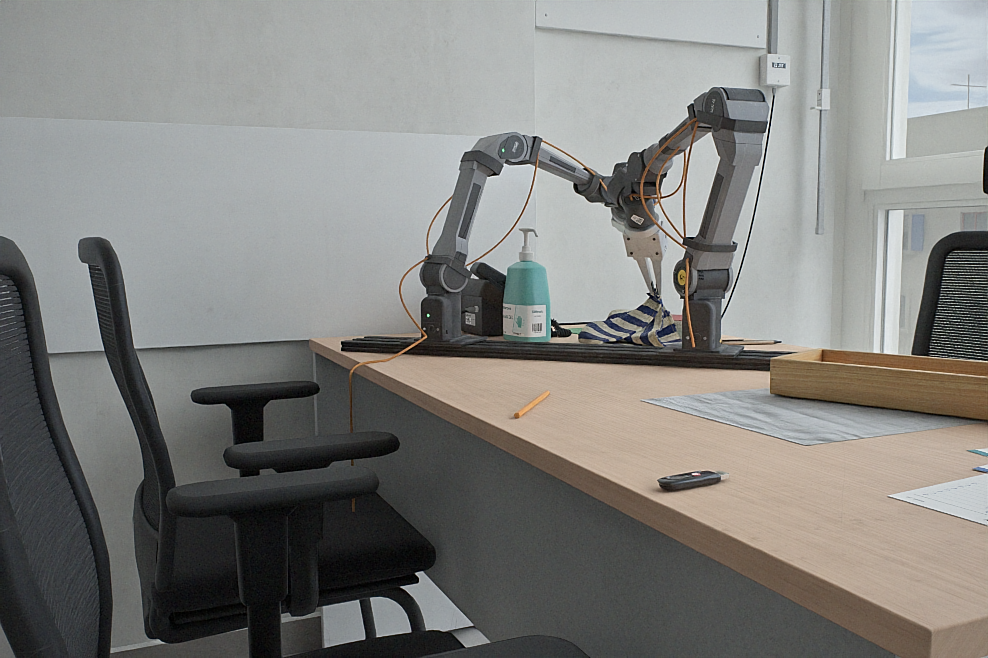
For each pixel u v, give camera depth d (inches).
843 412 42.81
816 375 45.37
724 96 54.00
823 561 23.27
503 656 25.12
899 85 93.78
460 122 83.82
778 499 28.81
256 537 43.07
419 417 62.45
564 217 92.68
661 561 35.16
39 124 69.14
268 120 76.82
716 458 34.25
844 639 26.37
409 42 81.15
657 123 96.12
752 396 47.36
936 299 81.38
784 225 104.34
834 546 24.39
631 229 67.40
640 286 97.19
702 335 57.85
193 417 76.63
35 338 36.63
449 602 85.04
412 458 64.43
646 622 36.42
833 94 105.44
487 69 84.41
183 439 76.47
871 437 37.58
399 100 81.28
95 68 71.10
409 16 80.92
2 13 68.20
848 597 21.28
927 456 34.24
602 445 36.59
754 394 47.96
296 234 77.83
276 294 77.62
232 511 41.52
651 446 36.33
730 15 97.64
